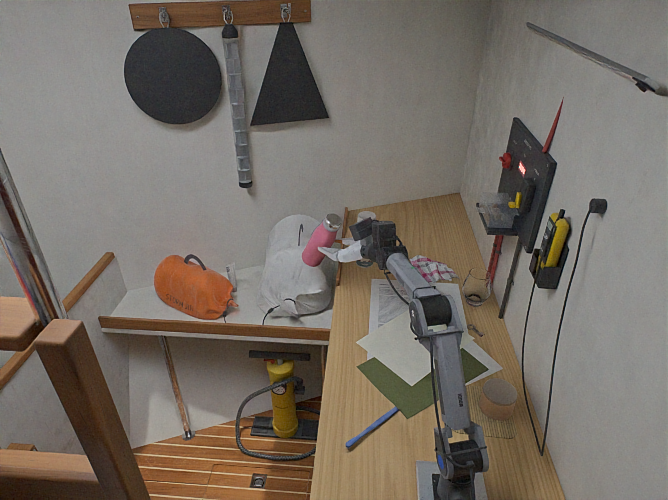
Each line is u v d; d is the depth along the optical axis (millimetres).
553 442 1045
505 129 1518
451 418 878
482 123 1830
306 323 1721
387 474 1012
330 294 1744
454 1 1729
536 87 1250
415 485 991
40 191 1587
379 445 1071
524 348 1254
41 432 1404
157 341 1956
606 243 854
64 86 1453
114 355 1804
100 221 1708
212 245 1914
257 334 1652
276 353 1803
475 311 1472
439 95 1909
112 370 1794
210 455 1948
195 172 1733
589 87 947
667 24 705
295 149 1819
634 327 755
